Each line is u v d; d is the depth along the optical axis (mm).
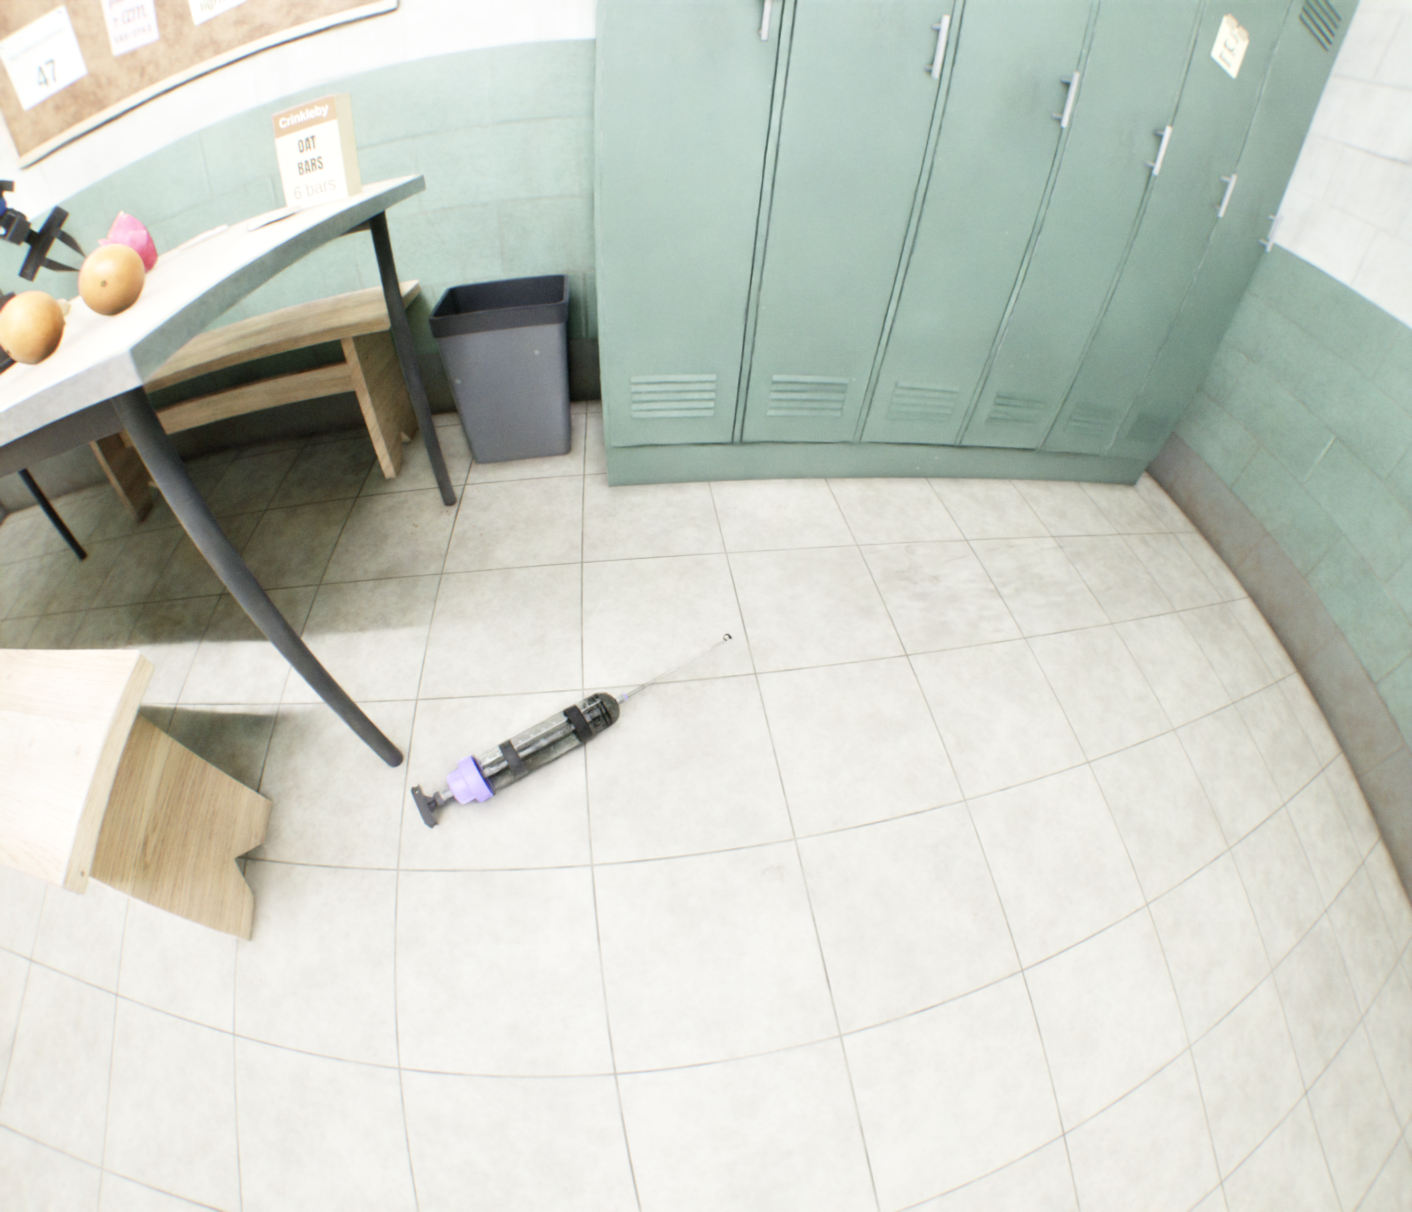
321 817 679
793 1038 556
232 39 460
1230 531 1288
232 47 475
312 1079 408
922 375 1124
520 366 1100
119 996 359
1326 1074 329
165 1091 295
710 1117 477
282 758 729
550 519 1168
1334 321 742
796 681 940
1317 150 562
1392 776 653
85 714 298
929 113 670
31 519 1030
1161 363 1138
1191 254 866
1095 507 1414
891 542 1206
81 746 277
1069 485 1476
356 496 1182
